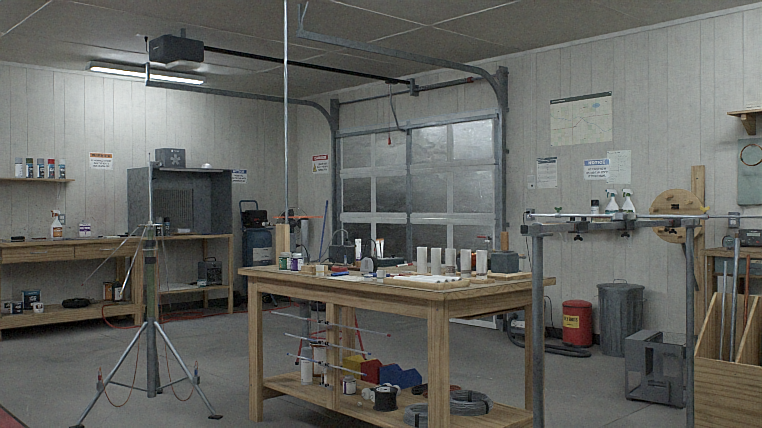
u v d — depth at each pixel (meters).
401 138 7.455
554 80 6.079
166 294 7.748
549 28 5.503
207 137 8.095
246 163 8.462
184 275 7.898
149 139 7.605
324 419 3.803
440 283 2.738
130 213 7.374
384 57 6.538
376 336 6.222
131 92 7.467
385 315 7.417
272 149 8.724
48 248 6.300
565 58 5.993
